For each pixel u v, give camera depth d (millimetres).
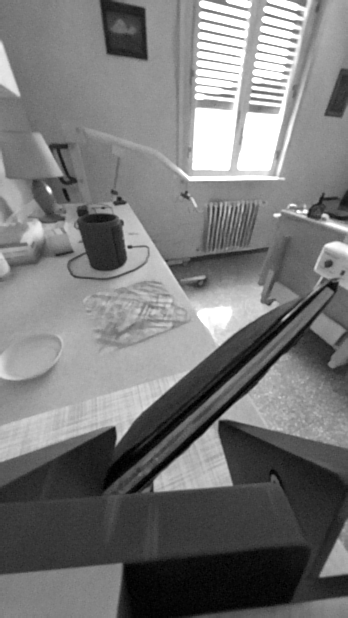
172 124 1730
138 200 2015
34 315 439
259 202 2353
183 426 98
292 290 1459
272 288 1594
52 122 1492
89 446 79
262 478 66
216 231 2393
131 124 1644
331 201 2839
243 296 2071
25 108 1407
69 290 518
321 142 2260
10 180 954
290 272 1443
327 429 1089
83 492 73
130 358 354
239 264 2654
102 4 1239
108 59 1393
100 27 1299
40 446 246
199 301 1987
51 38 1264
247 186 2297
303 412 1158
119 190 1907
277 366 1403
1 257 522
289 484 51
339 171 2575
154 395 300
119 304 474
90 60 1370
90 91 1458
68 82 1398
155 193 2026
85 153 1662
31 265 622
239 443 87
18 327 409
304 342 1586
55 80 1374
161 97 1602
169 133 1762
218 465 235
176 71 1538
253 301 2006
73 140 1311
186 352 367
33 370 326
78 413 277
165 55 1468
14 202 949
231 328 1694
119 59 1409
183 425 98
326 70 1850
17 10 1166
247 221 2441
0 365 314
